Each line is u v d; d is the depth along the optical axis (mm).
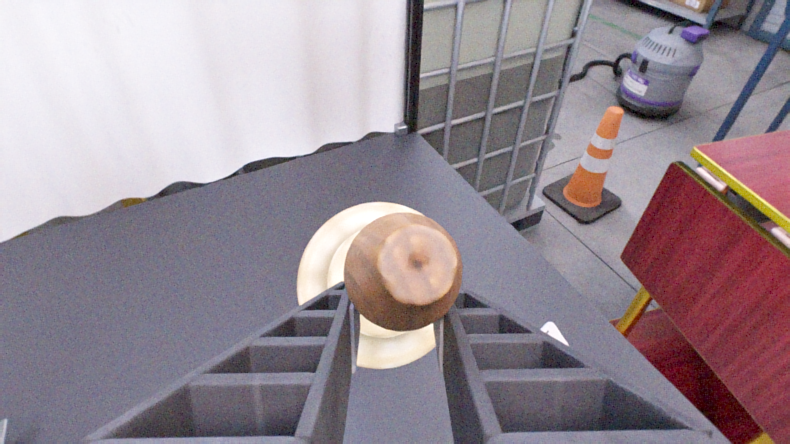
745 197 794
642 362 493
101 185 641
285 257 595
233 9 591
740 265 791
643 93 2465
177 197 679
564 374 76
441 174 732
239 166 733
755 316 780
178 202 671
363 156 764
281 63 655
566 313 538
